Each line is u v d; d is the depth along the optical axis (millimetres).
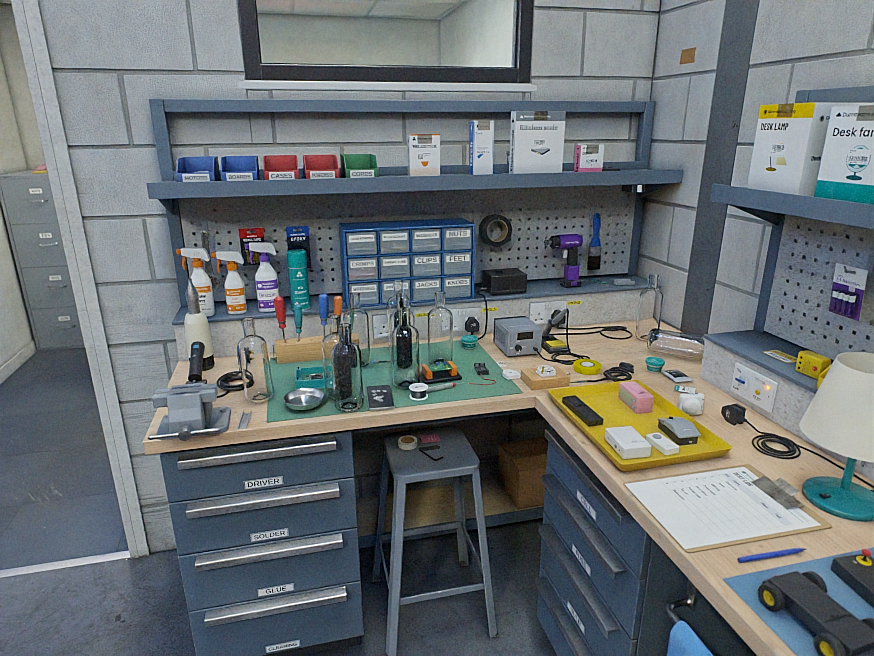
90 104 1833
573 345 2063
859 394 1076
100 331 2042
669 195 2207
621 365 1858
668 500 1204
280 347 1896
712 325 2036
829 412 1118
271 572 1699
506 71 2106
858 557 1008
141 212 1966
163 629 2014
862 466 1291
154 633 1998
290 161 1959
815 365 1433
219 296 2068
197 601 1670
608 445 1411
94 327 2033
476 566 2294
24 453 3108
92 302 2006
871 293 1410
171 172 1907
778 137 1406
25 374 4104
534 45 2102
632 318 2318
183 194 1736
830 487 1213
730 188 1534
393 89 2033
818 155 1342
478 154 1954
